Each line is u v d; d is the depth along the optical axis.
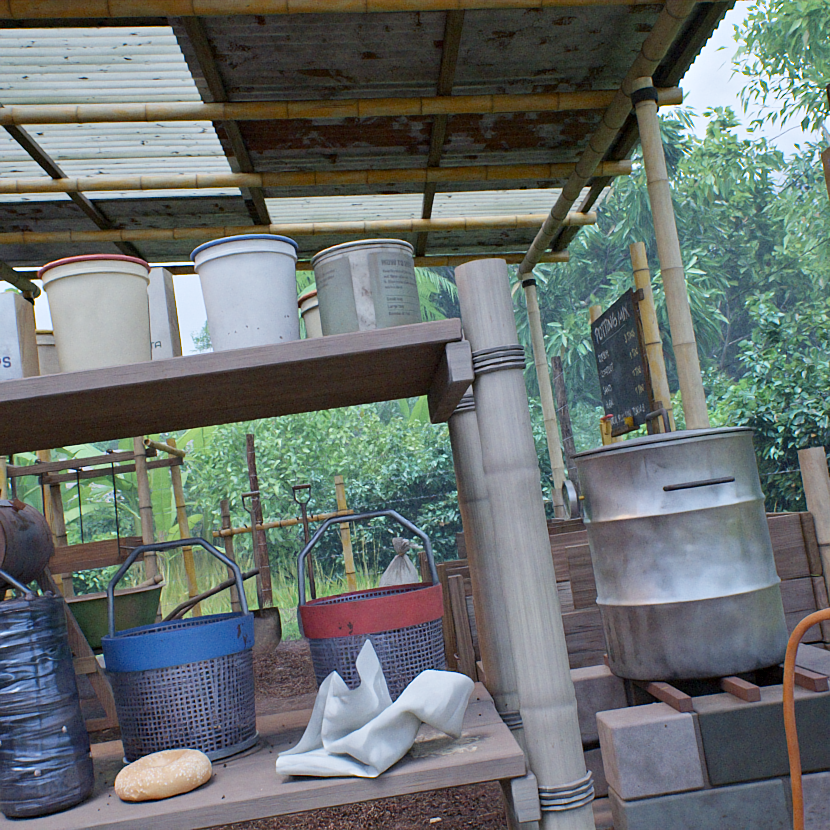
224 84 4.404
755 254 30.518
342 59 4.205
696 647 1.922
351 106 4.438
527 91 4.612
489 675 1.196
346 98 4.593
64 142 4.982
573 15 3.942
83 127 4.826
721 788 1.765
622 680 2.268
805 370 6.658
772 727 1.775
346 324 0.941
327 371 0.959
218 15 3.812
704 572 1.930
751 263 30.348
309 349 0.885
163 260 7.228
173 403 1.017
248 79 4.389
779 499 7.113
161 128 4.897
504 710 1.183
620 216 26.760
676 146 23.354
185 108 4.413
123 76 4.305
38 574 4.395
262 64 4.247
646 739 1.765
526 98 4.463
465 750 0.890
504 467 0.880
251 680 1.064
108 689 4.457
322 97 4.572
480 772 0.851
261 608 6.475
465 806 2.452
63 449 15.152
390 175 5.338
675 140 24.912
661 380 4.342
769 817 1.758
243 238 0.938
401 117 4.870
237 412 1.159
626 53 4.307
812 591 2.745
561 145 5.300
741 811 1.758
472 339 0.901
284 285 0.960
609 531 2.028
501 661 1.187
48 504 6.763
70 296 0.935
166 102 4.565
